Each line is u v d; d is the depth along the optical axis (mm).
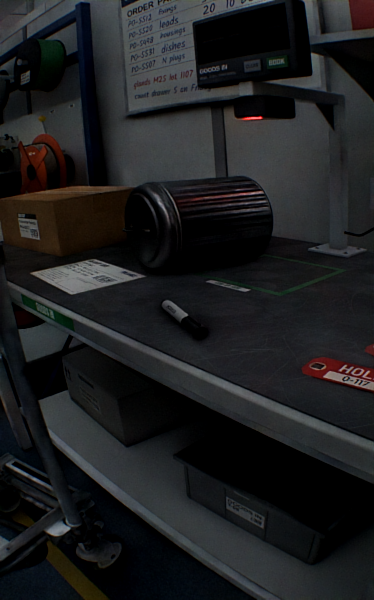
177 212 786
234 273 852
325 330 583
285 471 1106
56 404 1496
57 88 1743
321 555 787
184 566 1029
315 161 1023
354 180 966
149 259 857
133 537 1142
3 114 2234
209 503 977
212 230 823
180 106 1248
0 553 797
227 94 1107
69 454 1232
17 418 1487
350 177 970
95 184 1588
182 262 856
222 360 522
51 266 986
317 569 781
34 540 853
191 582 972
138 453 1228
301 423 401
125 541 1127
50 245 1087
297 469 1109
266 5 573
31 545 858
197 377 498
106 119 1564
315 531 725
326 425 390
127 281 839
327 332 576
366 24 659
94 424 1376
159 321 646
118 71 1419
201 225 810
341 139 863
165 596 928
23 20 1774
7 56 1813
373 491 817
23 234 1178
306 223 1111
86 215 1082
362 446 355
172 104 1263
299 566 796
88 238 1105
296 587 740
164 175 1441
